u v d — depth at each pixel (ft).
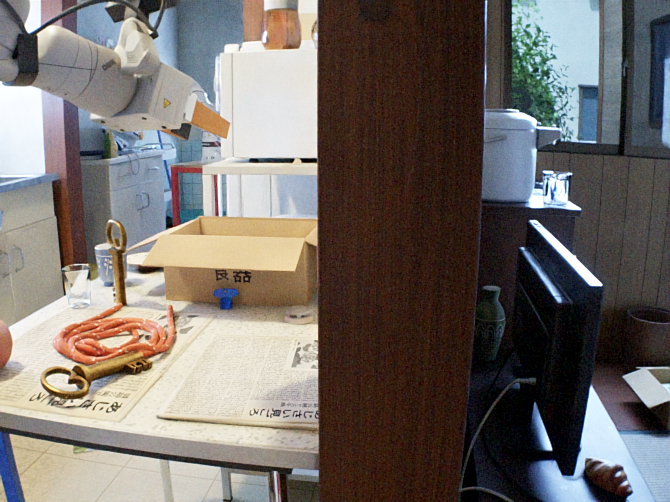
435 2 1.480
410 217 1.621
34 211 8.231
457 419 1.738
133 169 12.018
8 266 7.650
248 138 4.718
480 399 4.364
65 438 2.367
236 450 2.074
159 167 13.311
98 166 10.997
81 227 9.312
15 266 7.812
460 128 1.547
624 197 7.743
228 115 4.700
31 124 8.716
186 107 2.241
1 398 2.309
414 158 1.583
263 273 3.554
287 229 4.139
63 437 2.184
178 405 2.309
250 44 6.394
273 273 3.545
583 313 2.906
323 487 1.857
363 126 1.582
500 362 5.020
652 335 7.328
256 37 7.932
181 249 3.436
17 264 7.858
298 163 4.577
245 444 2.078
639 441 6.097
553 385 3.202
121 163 11.475
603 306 8.129
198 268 3.282
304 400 2.375
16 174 8.677
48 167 8.809
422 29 1.501
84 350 2.749
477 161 1.561
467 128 1.545
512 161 5.283
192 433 2.135
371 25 1.517
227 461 2.091
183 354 2.857
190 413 2.249
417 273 1.654
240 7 16.777
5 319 7.595
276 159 5.126
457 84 1.522
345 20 1.523
